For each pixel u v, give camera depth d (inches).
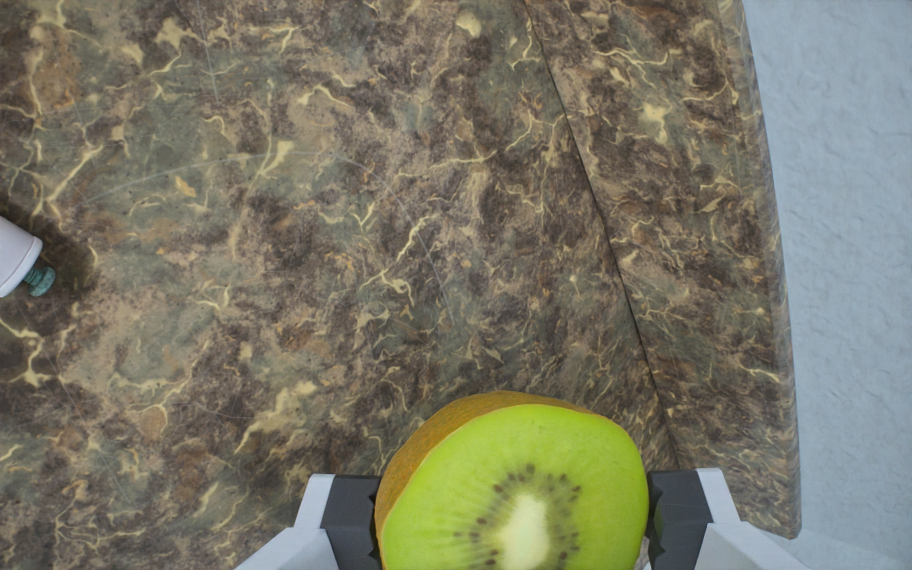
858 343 13.44
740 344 14.78
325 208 9.76
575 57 11.82
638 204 13.63
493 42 11.42
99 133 7.23
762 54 10.27
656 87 11.23
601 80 11.86
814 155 11.03
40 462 7.43
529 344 13.96
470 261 12.19
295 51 8.81
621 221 14.33
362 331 10.75
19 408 7.15
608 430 4.75
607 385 16.61
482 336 12.85
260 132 8.74
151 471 8.56
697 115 11.14
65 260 7.26
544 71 12.53
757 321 13.90
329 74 9.28
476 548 4.61
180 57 7.70
